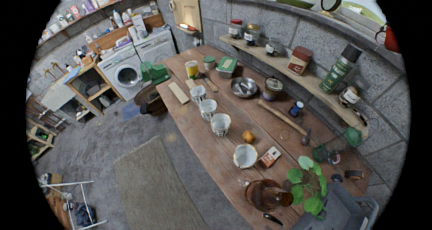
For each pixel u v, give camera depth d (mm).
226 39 647
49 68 874
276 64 480
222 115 464
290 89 613
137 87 1794
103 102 1674
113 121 1594
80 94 1179
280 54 540
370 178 330
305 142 436
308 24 346
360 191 287
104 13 1068
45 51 717
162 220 875
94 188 976
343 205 273
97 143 1357
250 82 658
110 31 1300
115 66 1327
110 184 1041
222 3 620
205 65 753
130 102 1821
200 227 856
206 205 990
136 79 1664
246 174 405
